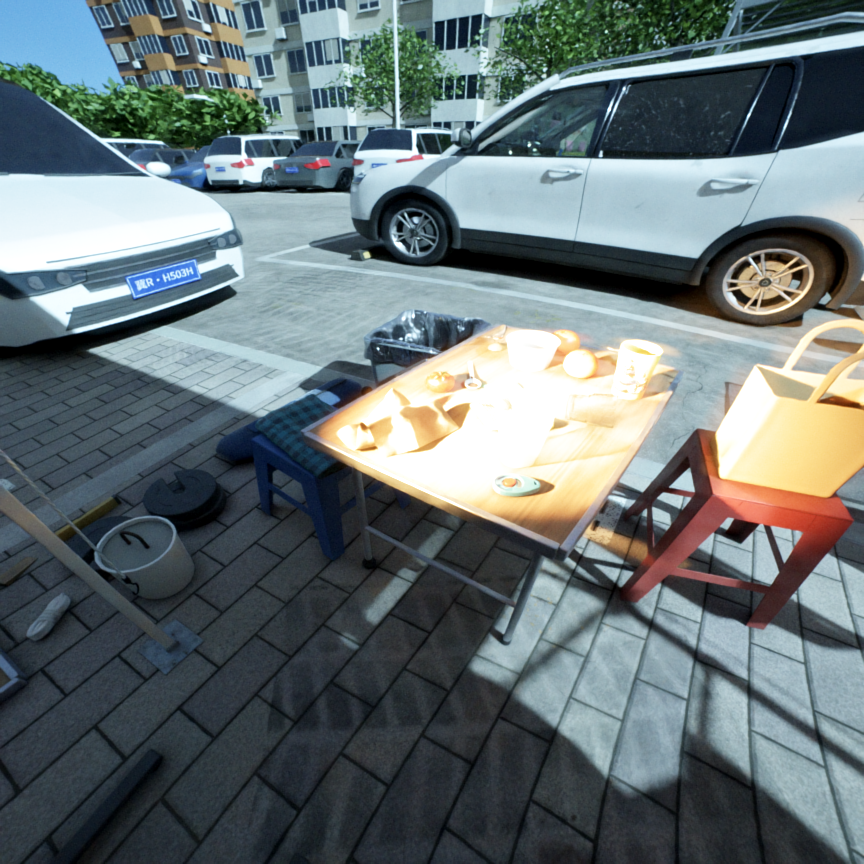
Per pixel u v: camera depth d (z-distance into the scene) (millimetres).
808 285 2447
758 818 701
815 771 754
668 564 944
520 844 667
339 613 1036
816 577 1099
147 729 797
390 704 853
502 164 2855
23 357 2292
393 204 3484
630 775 742
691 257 2665
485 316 2708
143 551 988
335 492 1073
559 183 2762
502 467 716
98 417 1757
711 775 743
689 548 899
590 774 743
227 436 1507
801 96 2127
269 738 790
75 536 1157
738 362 2247
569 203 2827
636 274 2987
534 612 1040
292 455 1034
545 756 768
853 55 2091
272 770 746
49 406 1836
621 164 2529
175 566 1021
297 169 10301
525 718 828
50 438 1628
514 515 627
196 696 852
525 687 882
